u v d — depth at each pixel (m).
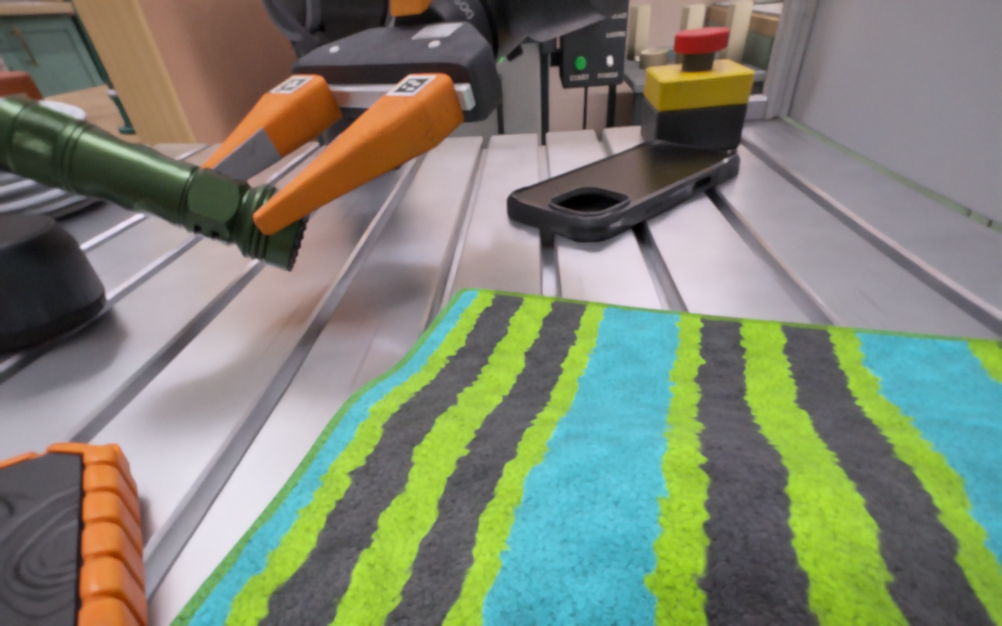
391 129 0.240
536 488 0.131
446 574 0.121
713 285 0.263
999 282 0.248
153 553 0.158
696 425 0.155
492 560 0.117
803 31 0.479
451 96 0.255
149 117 1.210
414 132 0.246
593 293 0.264
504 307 0.249
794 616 0.093
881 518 0.116
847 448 0.145
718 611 0.095
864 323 0.228
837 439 0.151
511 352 0.218
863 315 0.233
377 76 0.286
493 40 0.326
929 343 0.208
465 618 0.110
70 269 0.252
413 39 0.286
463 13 0.303
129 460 0.187
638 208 0.328
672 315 0.235
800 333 0.218
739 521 0.109
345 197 0.409
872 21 0.398
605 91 1.854
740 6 1.304
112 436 0.197
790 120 1.353
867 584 0.100
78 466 0.153
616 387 0.194
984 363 0.196
